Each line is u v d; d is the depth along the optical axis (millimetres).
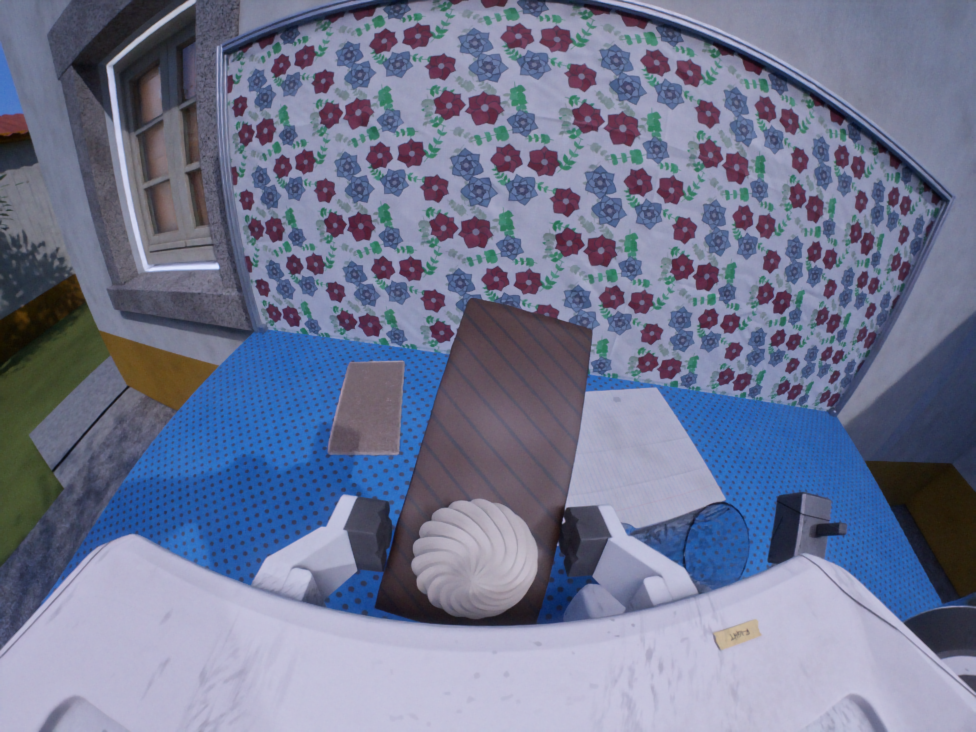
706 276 516
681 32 266
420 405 589
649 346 628
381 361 666
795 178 351
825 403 615
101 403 1412
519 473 107
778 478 465
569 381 121
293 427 518
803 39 228
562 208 501
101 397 1455
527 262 569
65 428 1132
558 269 568
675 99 346
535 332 128
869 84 210
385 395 589
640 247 515
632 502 449
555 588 348
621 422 584
